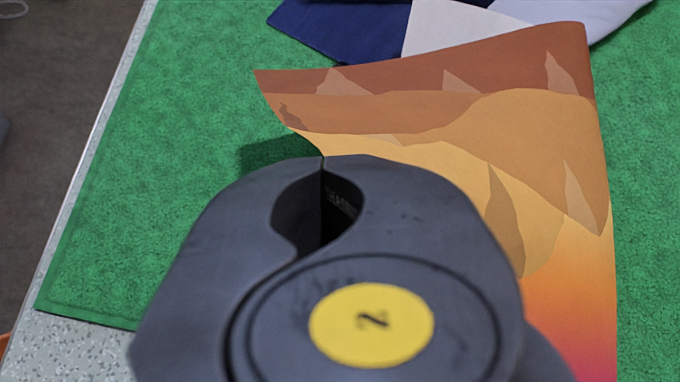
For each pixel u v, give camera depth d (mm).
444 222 100
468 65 313
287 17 402
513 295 78
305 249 140
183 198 352
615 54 367
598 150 286
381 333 71
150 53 402
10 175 1234
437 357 67
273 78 293
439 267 85
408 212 104
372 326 73
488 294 78
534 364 81
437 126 244
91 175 365
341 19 397
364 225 101
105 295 330
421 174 127
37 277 343
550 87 299
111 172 364
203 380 65
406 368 65
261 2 412
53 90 1321
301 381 64
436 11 337
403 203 109
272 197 116
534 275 216
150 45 405
